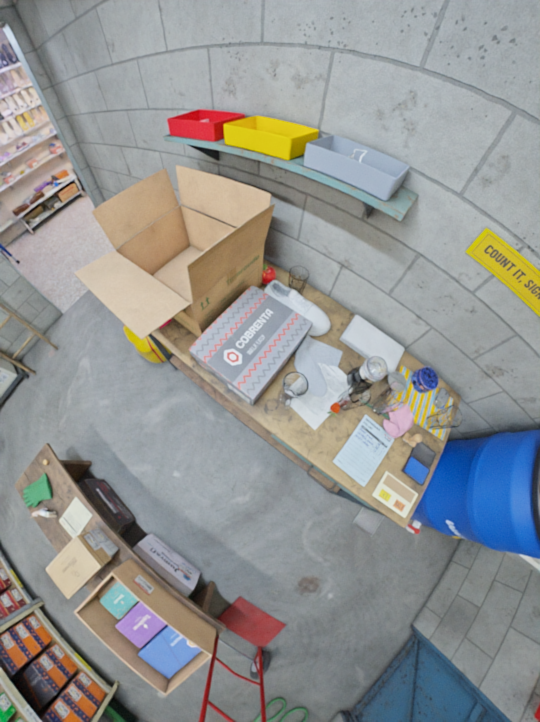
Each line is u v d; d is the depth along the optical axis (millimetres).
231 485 1462
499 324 505
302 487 1456
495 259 403
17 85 1265
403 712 558
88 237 2439
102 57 480
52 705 493
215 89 479
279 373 849
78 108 800
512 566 737
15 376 1599
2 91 1195
